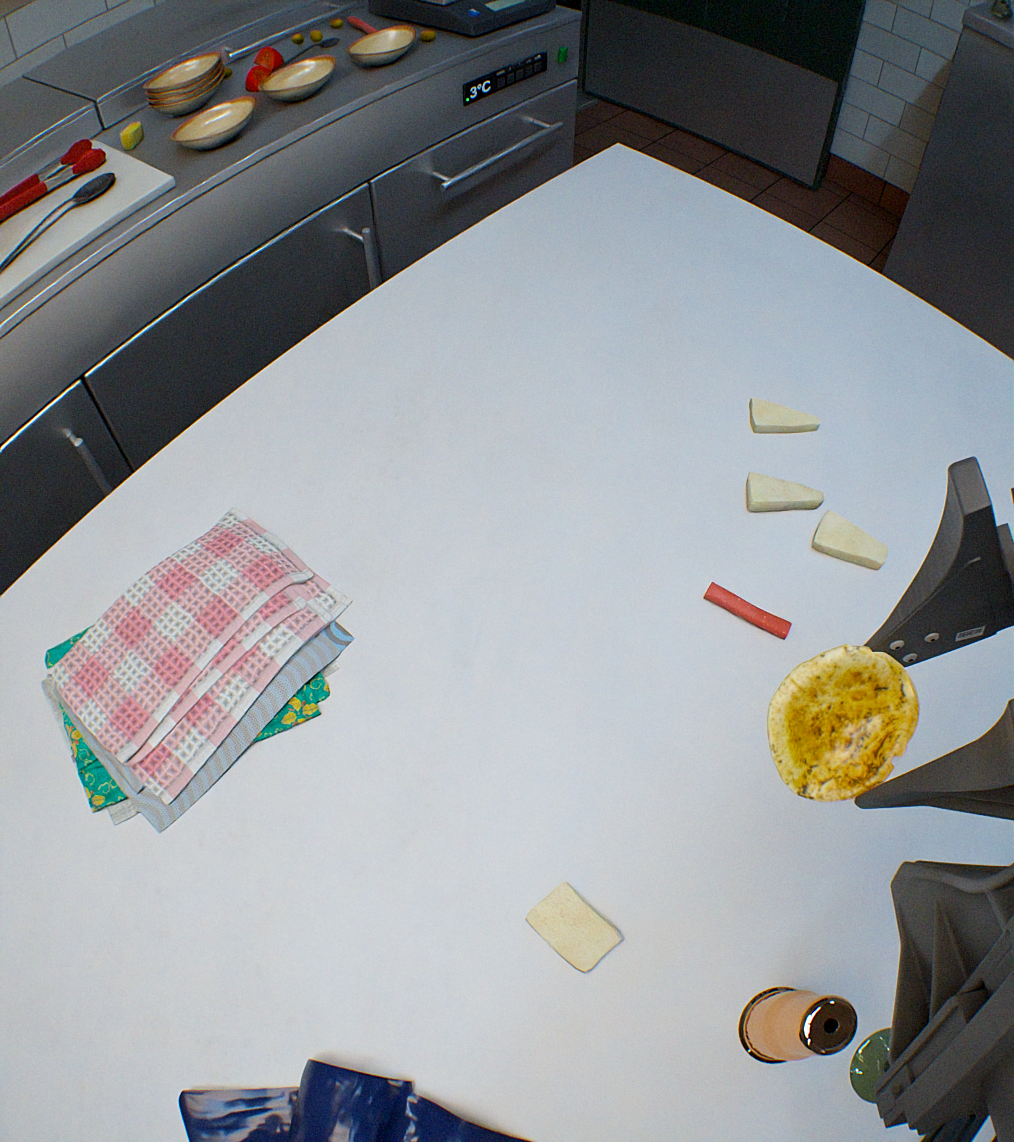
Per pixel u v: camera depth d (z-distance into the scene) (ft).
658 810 1.914
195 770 1.883
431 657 2.119
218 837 1.844
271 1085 1.522
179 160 2.601
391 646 2.133
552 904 1.752
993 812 0.836
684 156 7.572
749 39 6.414
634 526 2.340
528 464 2.449
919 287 5.959
